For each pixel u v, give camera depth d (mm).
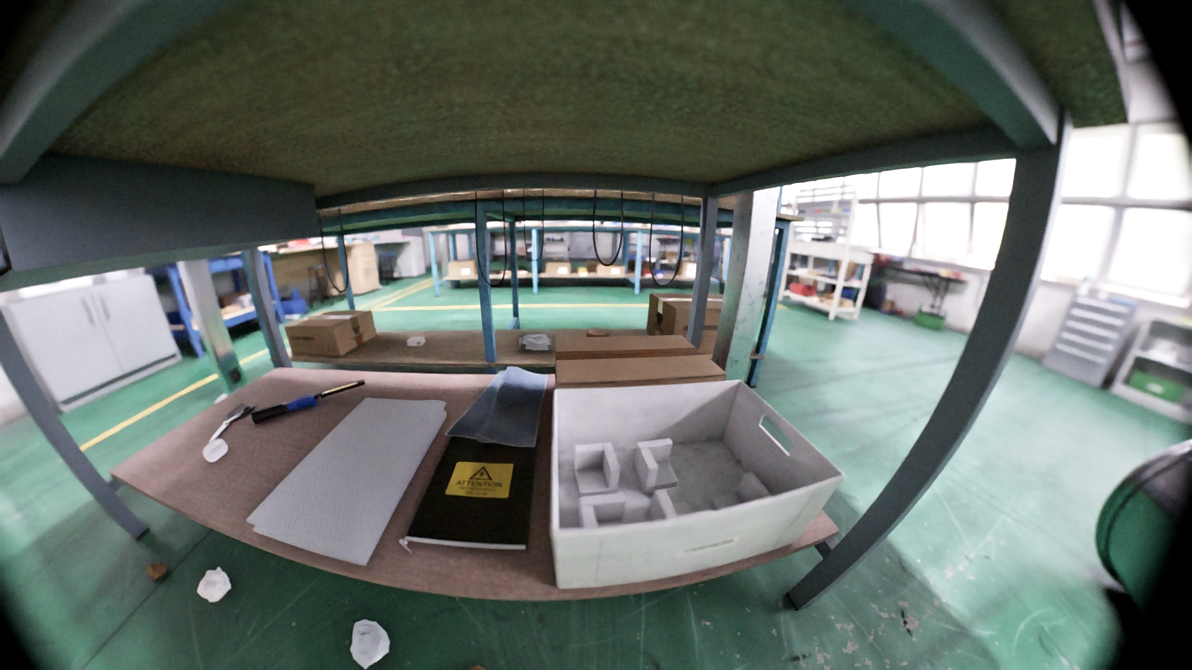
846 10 87
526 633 336
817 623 284
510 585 290
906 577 292
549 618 364
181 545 274
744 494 382
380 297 3010
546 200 831
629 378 557
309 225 510
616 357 652
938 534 339
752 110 258
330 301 2878
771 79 188
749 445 466
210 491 295
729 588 391
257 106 166
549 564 323
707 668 265
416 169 549
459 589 276
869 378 1132
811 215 2430
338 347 989
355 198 661
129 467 247
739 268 768
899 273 2792
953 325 2041
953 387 171
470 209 824
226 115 156
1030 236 93
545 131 393
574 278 4224
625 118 336
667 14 135
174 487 266
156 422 570
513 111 314
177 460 321
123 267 229
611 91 262
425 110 280
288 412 578
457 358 1041
